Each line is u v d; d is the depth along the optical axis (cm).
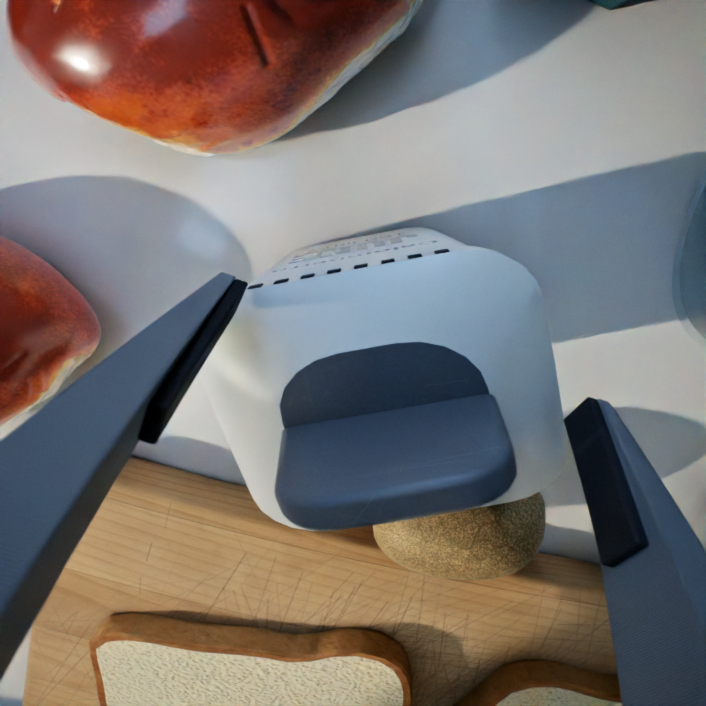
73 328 15.0
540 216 16.1
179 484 18.3
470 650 19.9
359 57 12.0
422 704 21.2
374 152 15.6
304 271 10.5
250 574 18.5
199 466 19.3
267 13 9.8
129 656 18.6
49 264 15.8
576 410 9.1
